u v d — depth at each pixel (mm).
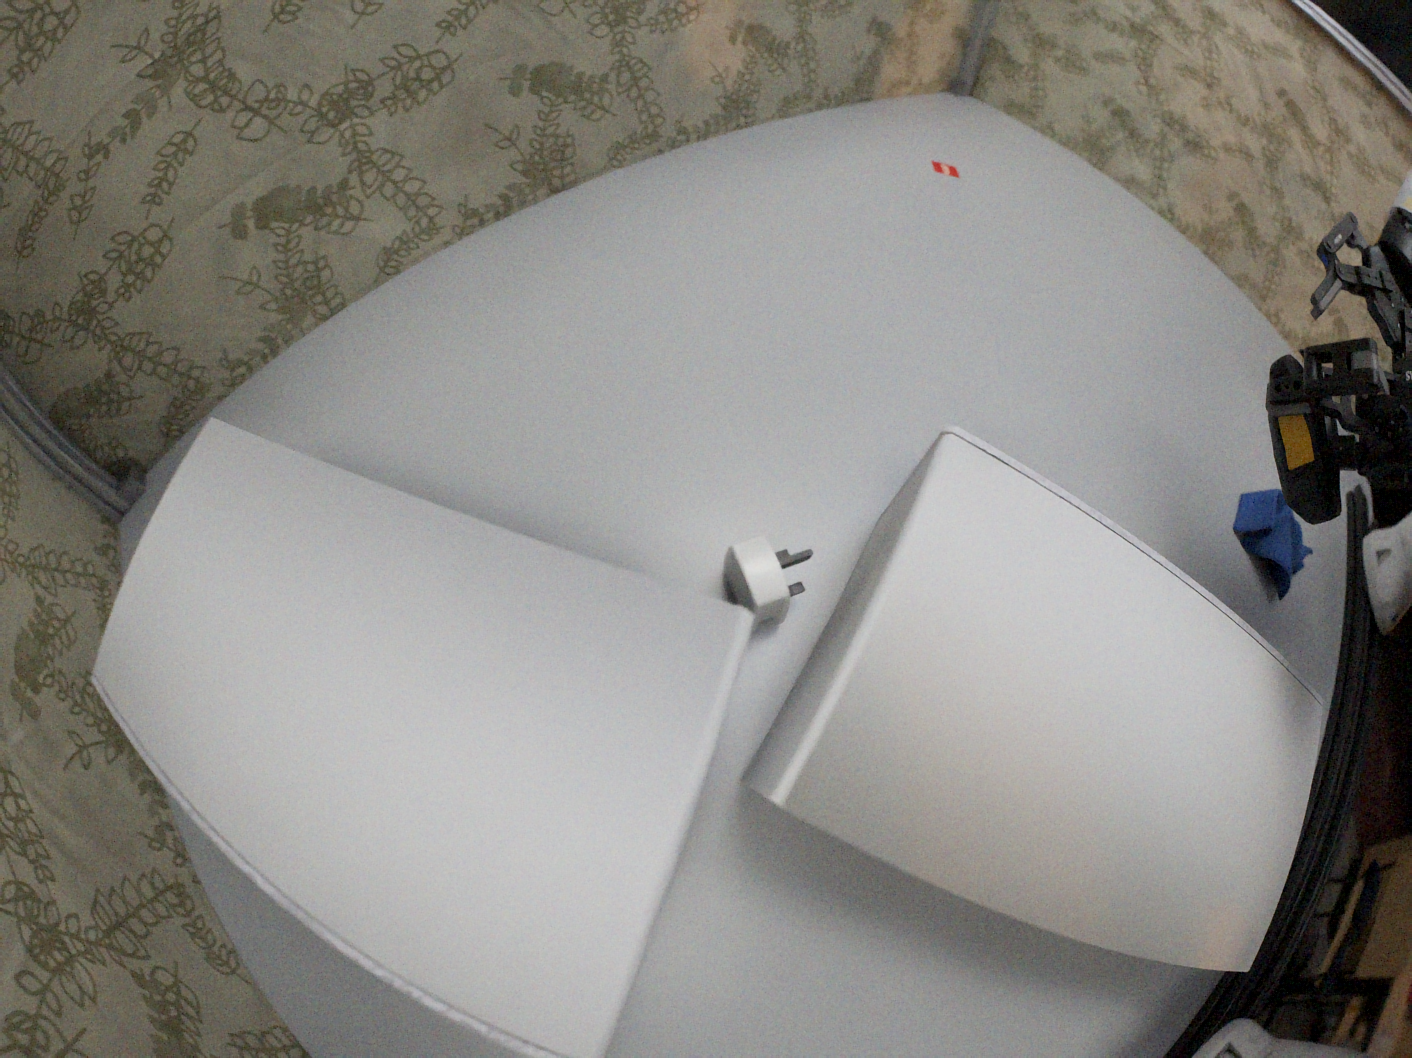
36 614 151
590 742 169
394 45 267
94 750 167
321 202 336
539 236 473
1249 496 348
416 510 206
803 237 478
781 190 521
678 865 246
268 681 169
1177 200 587
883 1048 192
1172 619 189
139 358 276
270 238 321
